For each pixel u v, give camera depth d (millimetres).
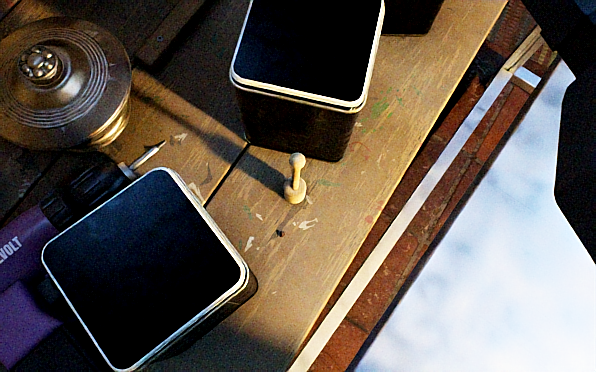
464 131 1280
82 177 410
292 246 442
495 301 436
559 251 450
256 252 439
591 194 142
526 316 433
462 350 423
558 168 160
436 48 504
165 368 410
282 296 429
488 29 513
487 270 444
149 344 290
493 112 1451
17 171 455
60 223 389
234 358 413
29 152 461
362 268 1171
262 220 448
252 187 457
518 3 1557
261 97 358
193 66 491
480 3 521
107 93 404
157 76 487
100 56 411
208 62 493
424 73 496
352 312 1275
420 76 495
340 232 447
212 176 459
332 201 455
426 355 421
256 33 352
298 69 344
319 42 351
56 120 393
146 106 477
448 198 1373
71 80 394
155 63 479
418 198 1225
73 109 396
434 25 512
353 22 356
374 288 1295
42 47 386
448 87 492
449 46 505
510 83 1482
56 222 388
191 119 474
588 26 157
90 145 457
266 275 434
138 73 487
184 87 484
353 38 353
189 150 465
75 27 421
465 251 448
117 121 462
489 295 437
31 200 447
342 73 344
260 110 382
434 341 425
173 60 492
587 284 442
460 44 506
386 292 1292
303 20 356
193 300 297
